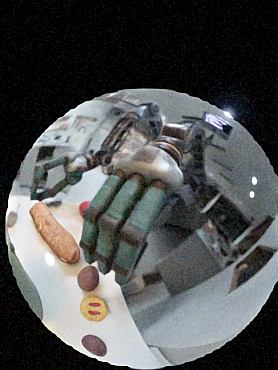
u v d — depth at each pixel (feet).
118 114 8.957
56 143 2.774
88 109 2.564
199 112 3.409
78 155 0.961
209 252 3.705
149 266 5.449
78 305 0.603
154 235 7.911
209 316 0.774
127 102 5.570
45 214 0.711
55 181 4.311
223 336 0.269
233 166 7.544
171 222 10.217
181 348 0.420
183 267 4.492
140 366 0.262
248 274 1.330
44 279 0.542
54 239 0.668
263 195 5.593
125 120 1.106
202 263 3.856
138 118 1.134
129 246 0.414
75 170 0.962
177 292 4.484
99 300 0.699
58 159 0.714
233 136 3.417
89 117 3.227
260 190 5.660
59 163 0.750
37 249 0.644
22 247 0.503
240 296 0.681
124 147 13.613
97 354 0.238
